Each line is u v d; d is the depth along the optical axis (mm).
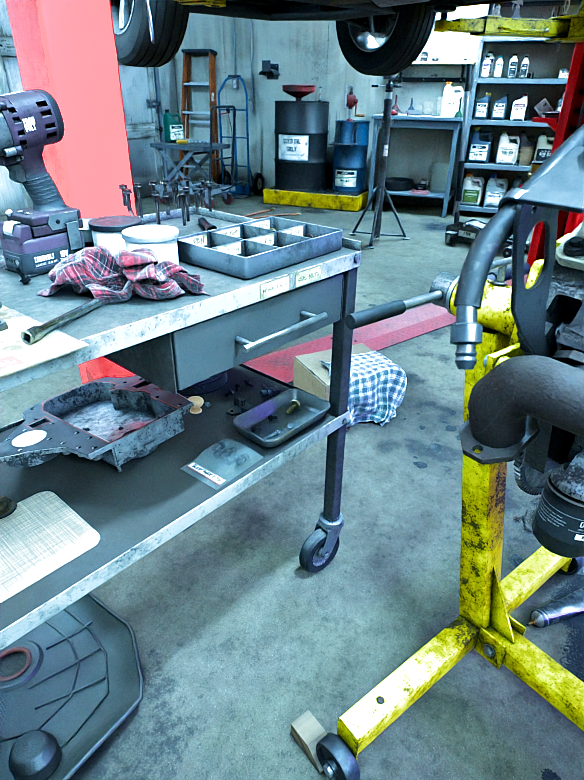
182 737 1046
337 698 1118
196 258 929
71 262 768
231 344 865
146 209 5583
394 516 1599
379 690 1000
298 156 5624
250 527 1550
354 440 1944
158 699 1111
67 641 1220
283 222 1120
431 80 5398
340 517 1370
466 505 1042
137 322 712
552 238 469
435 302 967
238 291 832
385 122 4097
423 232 4842
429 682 1038
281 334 883
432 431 2003
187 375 816
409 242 4513
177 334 774
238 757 1016
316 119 5493
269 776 989
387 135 4144
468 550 1074
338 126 5510
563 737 1056
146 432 1022
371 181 5521
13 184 4569
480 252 439
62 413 1193
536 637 1250
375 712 964
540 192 414
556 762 1016
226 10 3219
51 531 886
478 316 890
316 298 994
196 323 798
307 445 1134
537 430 576
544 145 5036
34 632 1238
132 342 716
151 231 905
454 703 1112
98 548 857
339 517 1370
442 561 1448
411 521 1581
